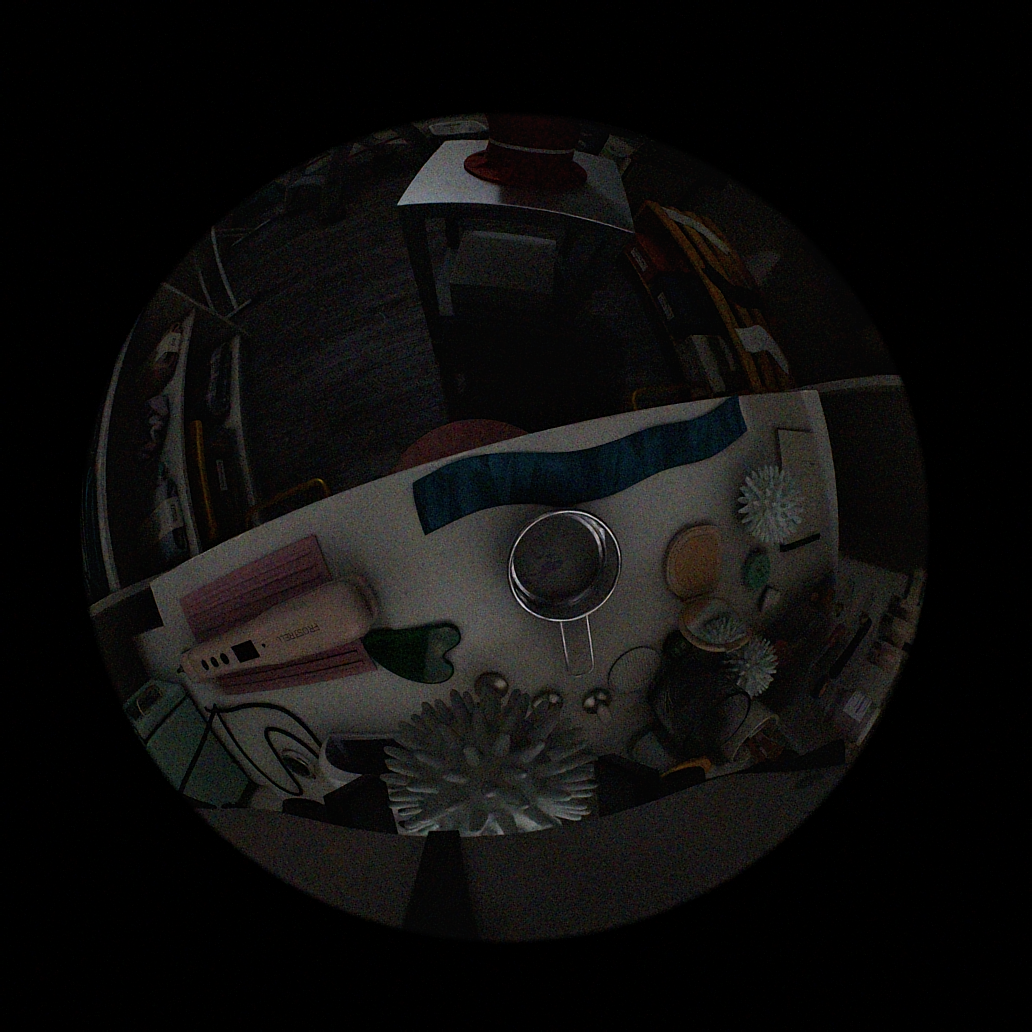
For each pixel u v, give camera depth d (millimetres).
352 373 921
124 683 228
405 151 686
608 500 276
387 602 271
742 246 608
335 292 862
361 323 897
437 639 272
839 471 705
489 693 104
